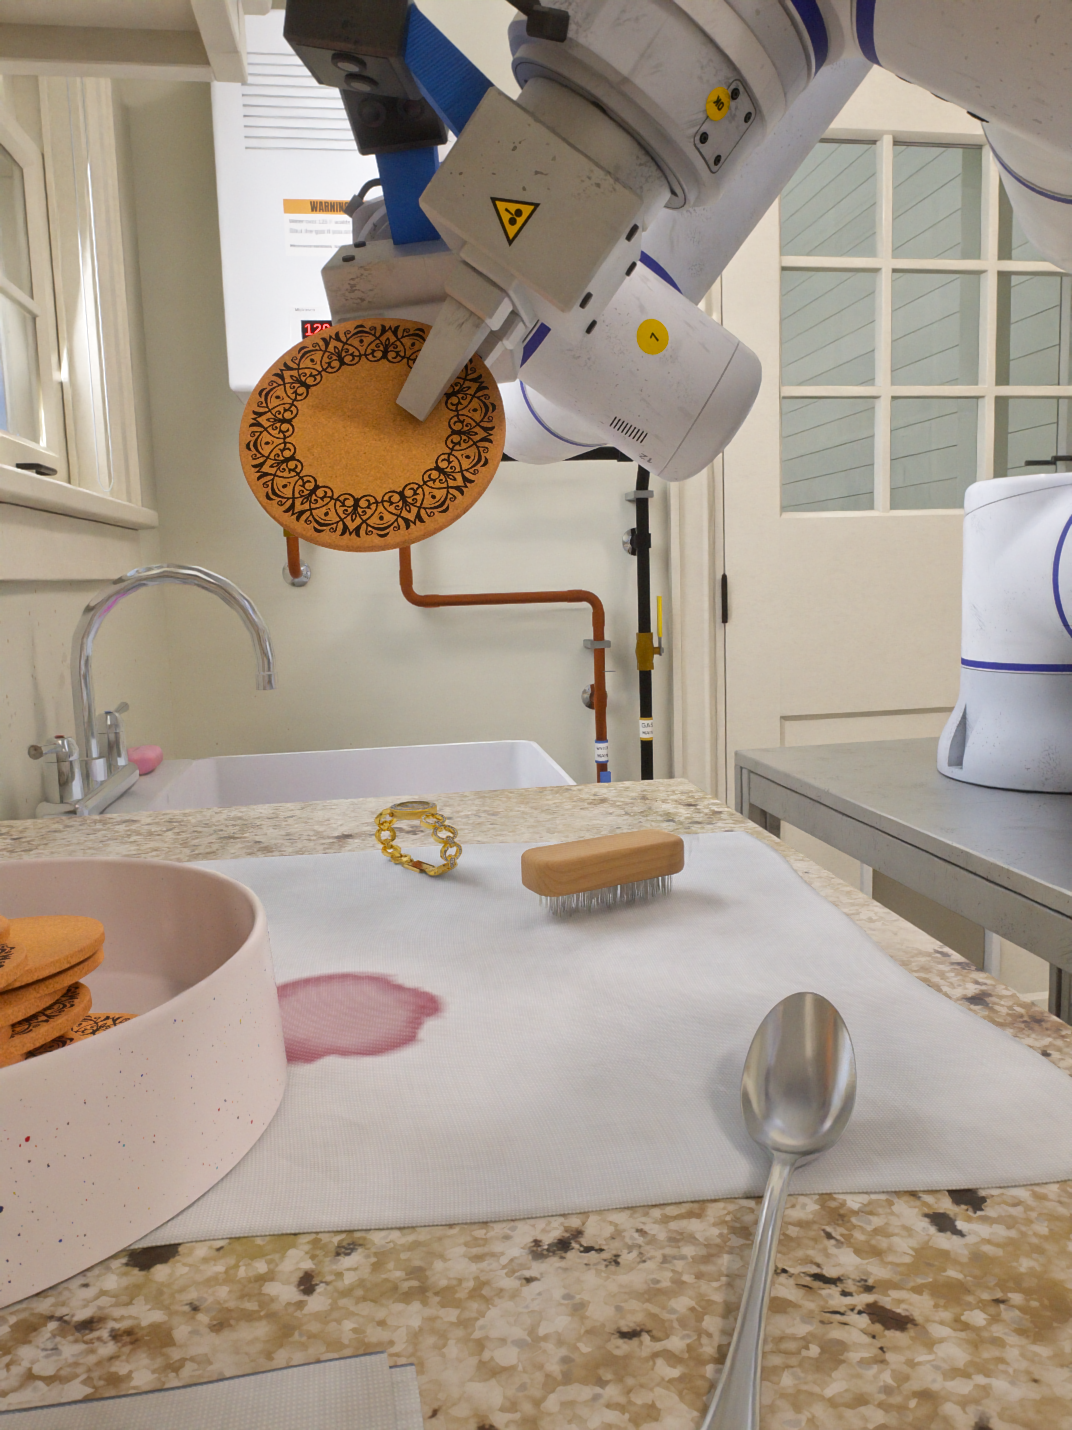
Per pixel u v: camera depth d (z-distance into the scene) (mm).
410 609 1973
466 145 339
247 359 1709
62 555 1231
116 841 758
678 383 626
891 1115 348
